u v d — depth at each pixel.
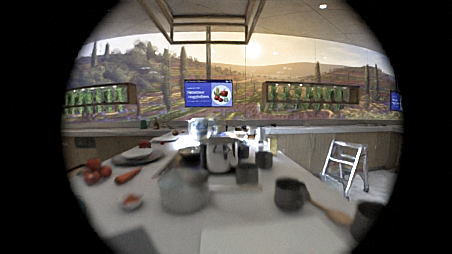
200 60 2.496
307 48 2.597
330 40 2.590
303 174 0.658
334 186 2.230
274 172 0.689
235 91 2.606
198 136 1.340
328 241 0.277
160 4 1.463
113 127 2.520
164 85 2.504
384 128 2.480
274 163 0.806
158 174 0.657
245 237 0.309
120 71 2.410
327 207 0.414
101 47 2.317
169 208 0.397
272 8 1.801
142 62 2.424
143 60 2.420
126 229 0.324
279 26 2.252
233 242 0.295
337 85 2.487
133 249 0.257
